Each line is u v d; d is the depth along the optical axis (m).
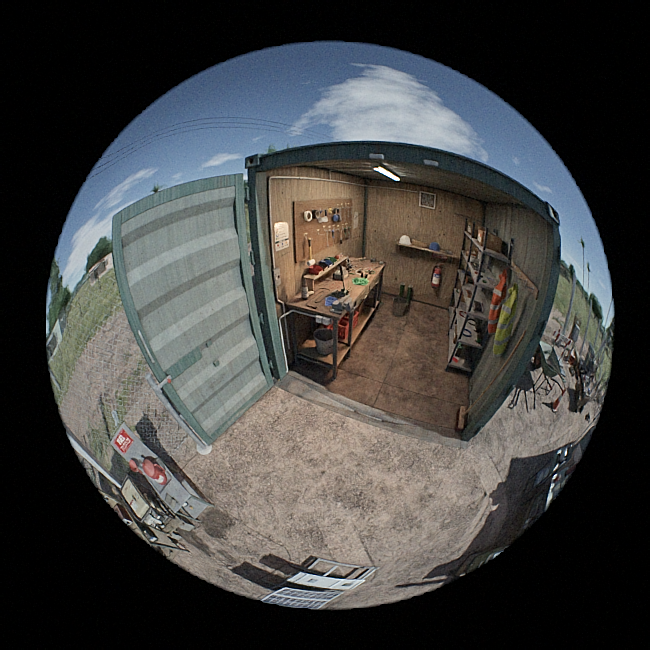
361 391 2.474
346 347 2.833
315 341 2.692
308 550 0.902
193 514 0.885
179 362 1.331
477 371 2.272
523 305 1.320
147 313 1.026
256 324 1.986
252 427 2.027
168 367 1.240
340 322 3.292
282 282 2.212
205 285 1.418
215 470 1.522
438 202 3.073
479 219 2.825
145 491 0.800
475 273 2.217
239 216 1.416
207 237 1.280
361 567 0.644
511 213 1.492
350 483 1.553
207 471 1.487
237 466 1.617
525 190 0.552
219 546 0.655
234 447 1.794
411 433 1.961
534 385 2.102
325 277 2.928
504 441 1.576
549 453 0.814
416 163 0.890
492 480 1.195
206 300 1.466
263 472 1.607
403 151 0.875
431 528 0.966
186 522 0.721
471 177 0.769
